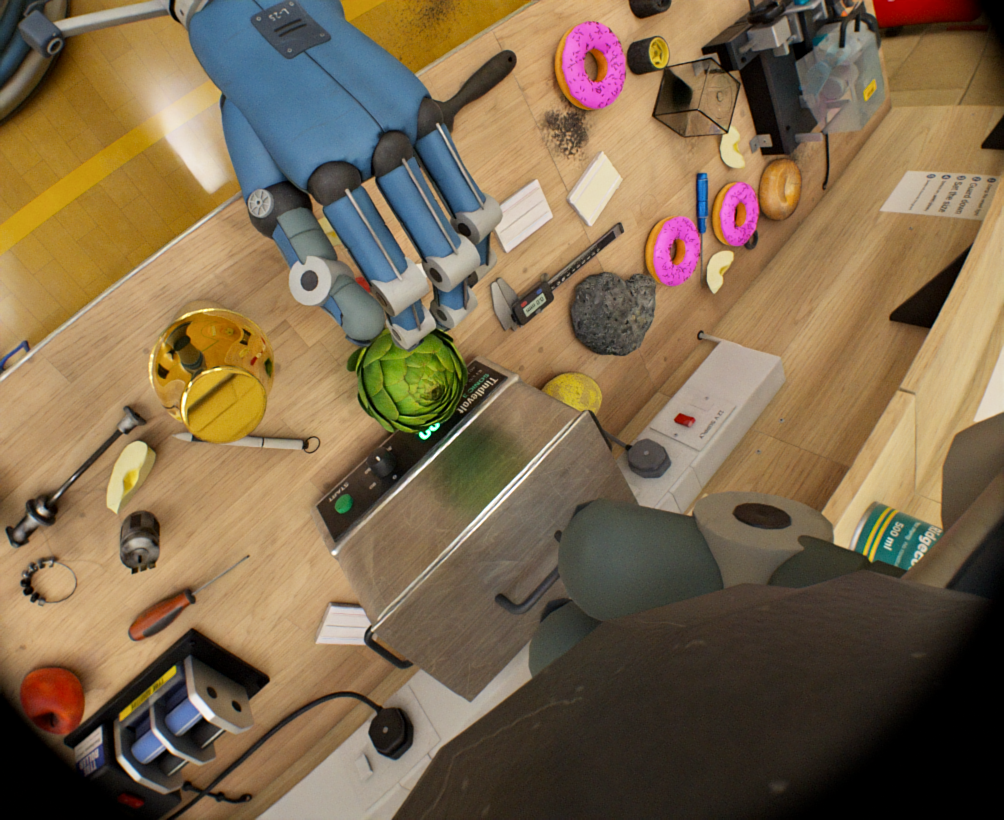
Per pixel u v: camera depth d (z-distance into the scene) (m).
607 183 0.696
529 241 0.662
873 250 0.838
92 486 0.460
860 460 0.435
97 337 0.441
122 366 0.457
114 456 0.466
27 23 0.282
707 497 0.100
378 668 0.676
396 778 0.520
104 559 0.476
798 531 0.084
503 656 0.488
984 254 0.515
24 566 0.436
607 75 0.637
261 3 0.300
